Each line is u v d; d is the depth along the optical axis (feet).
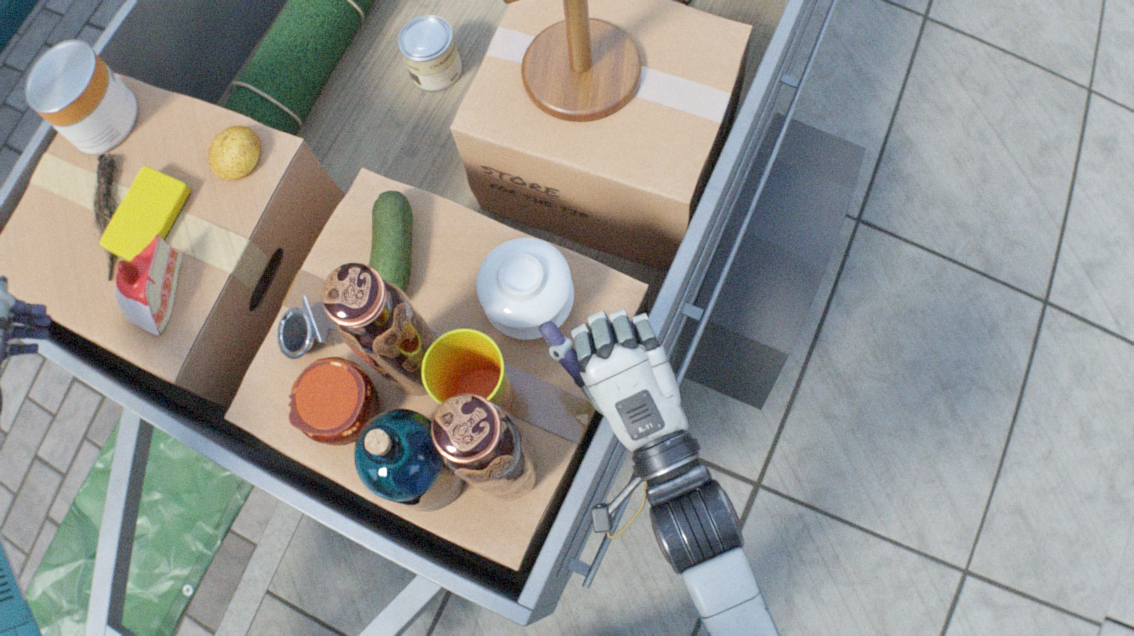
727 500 2.418
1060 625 4.848
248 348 3.577
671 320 3.338
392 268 3.062
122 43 3.737
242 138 3.317
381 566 5.179
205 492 5.356
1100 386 5.326
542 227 4.258
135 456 4.108
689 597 5.051
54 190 3.416
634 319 2.573
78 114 3.162
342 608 5.101
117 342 3.183
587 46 3.378
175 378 3.131
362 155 4.498
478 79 3.633
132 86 3.577
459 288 3.180
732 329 4.319
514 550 2.887
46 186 3.427
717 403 5.421
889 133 5.991
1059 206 5.755
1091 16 6.290
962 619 4.910
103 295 3.248
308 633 5.059
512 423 2.344
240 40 4.622
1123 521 5.025
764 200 4.274
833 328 5.545
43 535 5.295
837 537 5.120
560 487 2.987
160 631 5.066
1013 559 5.002
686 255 3.151
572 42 3.335
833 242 4.189
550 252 2.940
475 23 4.740
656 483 2.478
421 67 4.368
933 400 5.359
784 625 4.967
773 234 4.215
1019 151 5.907
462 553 3.827
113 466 4.070
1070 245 5.658
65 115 3.126
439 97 4.590
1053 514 5.075
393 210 3.124
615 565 5.133
